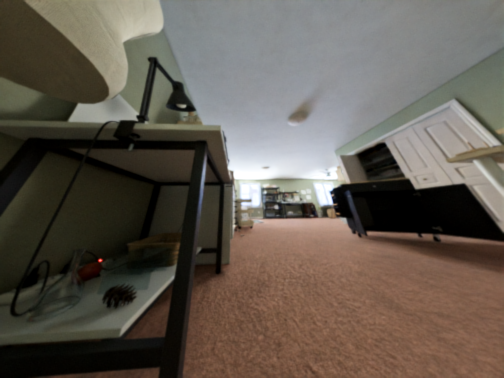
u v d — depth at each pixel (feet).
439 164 5.405
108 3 0.771
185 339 0.730
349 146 9.590
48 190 1.386
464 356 0.966
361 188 5.564
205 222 3.040
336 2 3.121
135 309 0.894
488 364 0.915
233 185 5.314
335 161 13.441
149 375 0.880
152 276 1.349
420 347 1.033
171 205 3.159
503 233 3.244
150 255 1.590
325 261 2.776
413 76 4.896
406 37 3.777
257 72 4.677
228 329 1.214
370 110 6.555
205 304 1.544
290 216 18.382
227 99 5.790
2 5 0.459
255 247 3.907
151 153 1.495
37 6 0.472
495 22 3.496
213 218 3.086
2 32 0.527
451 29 3.621
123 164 1.825
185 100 1.932
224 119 7.051
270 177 19.585
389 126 7.075
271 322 1.283
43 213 1.350
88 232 1.759
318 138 9.061
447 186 4.093
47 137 1.152
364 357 0.969
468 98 4.662
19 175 1.043
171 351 0.666
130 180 2.455
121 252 2.262
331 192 6.810
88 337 0.728
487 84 4.308
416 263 2.610
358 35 3.719
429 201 4.490
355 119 7.196
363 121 7.370
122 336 0.790
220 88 5.266
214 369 0.909
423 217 4.742
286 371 0.892
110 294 0.940
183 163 1.819
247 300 1.603
